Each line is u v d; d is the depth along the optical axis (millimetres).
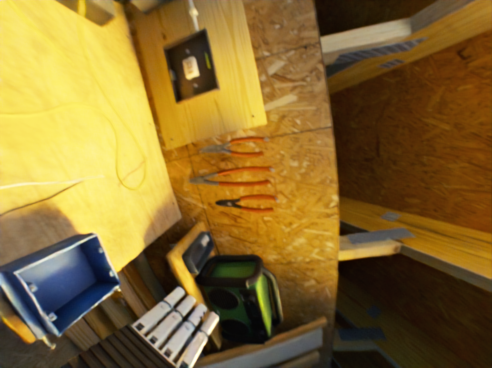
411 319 650
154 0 317
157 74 397
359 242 504
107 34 314
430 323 575
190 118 423
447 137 414
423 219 518
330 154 398
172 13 339
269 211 448
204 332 174
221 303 434
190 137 440
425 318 591
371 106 598
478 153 362
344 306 838
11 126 173
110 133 319
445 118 405
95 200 277
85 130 268
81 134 261
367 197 746
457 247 367
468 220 414
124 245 323
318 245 487
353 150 746
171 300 188
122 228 326
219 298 427
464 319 465
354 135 715
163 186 477
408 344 584
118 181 331
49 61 214
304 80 353
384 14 443
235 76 368
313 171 420
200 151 461
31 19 191
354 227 606
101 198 289
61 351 554
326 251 488
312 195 441
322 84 348
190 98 372
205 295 466
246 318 441
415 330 622
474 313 437
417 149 497
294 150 413
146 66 394
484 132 342
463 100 359
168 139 454
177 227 569
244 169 422
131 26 374
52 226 207
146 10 336
